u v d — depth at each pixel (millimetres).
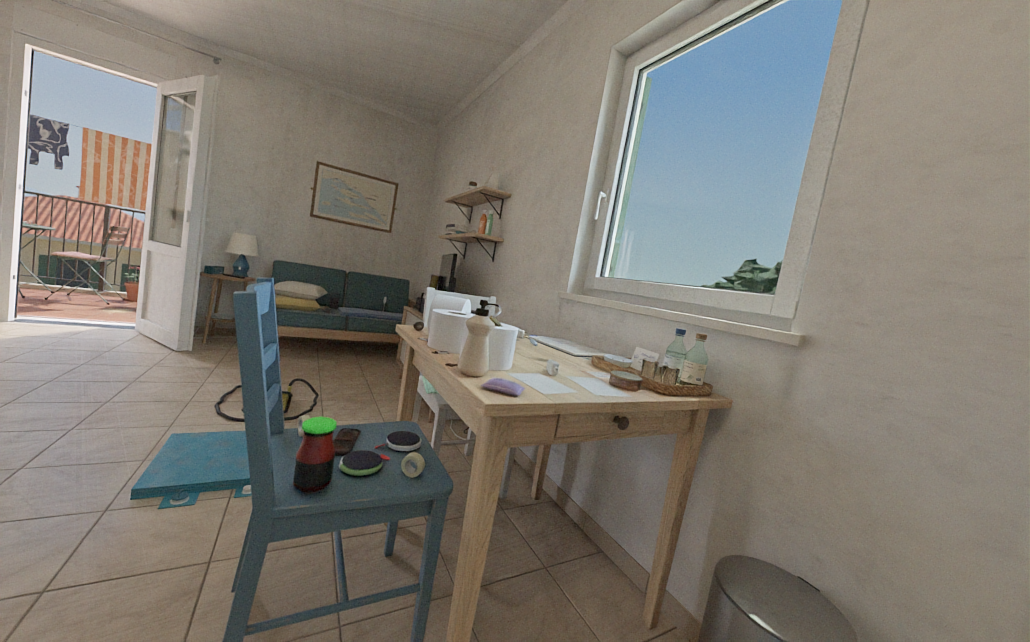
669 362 1130
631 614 1179
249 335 666
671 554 1120
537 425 810
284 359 3137
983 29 749
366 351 3867
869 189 876
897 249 823
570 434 858
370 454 941
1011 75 712
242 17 2724
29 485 1281
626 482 1395
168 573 1048
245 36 2977
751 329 1043
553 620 1110
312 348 3625
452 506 1565
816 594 836
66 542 1090
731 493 1068
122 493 1319
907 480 772
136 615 923
